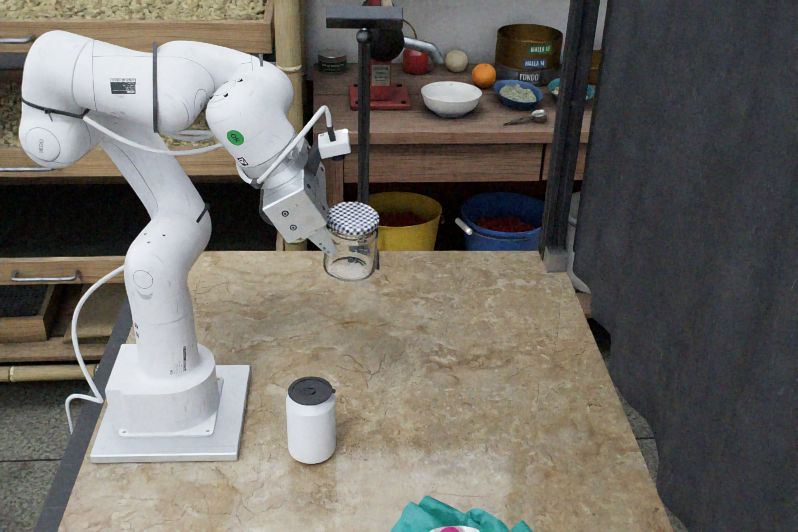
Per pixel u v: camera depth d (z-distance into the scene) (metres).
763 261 0.907
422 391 1.334
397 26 1.420
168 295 1.121
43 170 2.151
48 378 2.487
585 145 2.413
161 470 1.175
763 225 0.901
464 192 3.081
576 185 3.104
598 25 2.809
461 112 2.392
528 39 2.764
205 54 1.020
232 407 1.267
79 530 1.083
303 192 0.995
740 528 0.950
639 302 1.259
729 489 0.959
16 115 2.446
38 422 2.573
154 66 0.978
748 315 0.941
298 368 1.373
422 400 1.316
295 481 1.165
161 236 1.120
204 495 1.139
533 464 1.206
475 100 2.389
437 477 1.179
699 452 1.065
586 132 2.367
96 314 2.608
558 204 1.627
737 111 0.977
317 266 1.638
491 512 1.129
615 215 1.403
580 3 1.425
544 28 2.738
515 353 1.424
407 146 2.371
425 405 1.306
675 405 1.125
